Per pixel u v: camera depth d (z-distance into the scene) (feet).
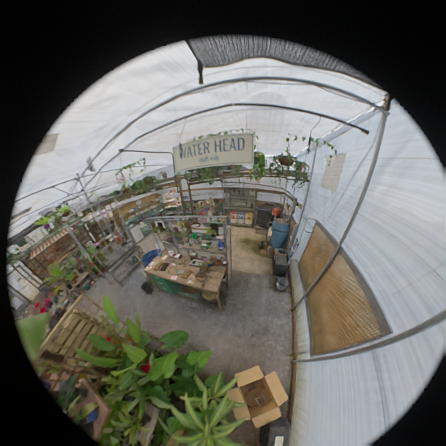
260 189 14.863
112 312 2.755
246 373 3.805
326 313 3.663
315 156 4.676
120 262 8.020
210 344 5.757
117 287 8.215
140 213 15.210
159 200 18.884
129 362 2.309
